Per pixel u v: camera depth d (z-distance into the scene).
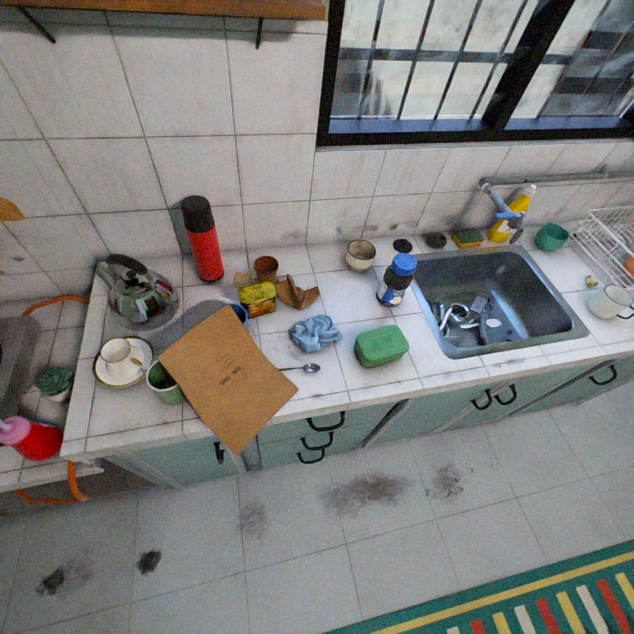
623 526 1.464
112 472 1.376
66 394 0.863
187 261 1.047
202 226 0.832
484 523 1.422
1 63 0.600
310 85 0.738
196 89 0.698
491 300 1.294
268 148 0.835
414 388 0.867
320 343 0.905
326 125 0.848
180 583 1.222
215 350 0.801
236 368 0.828
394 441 1.495
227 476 1.343
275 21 0.634
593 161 1.109
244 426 0.771
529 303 1.196
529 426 1.689
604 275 1.185
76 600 1.171
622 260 1.241
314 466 1.491
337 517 1.386
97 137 0.732
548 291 1.121
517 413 1.587
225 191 0.908
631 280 1.182
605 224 1.282
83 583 1.198
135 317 0.848
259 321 0.943
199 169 0.842
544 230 1.195
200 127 0.761
